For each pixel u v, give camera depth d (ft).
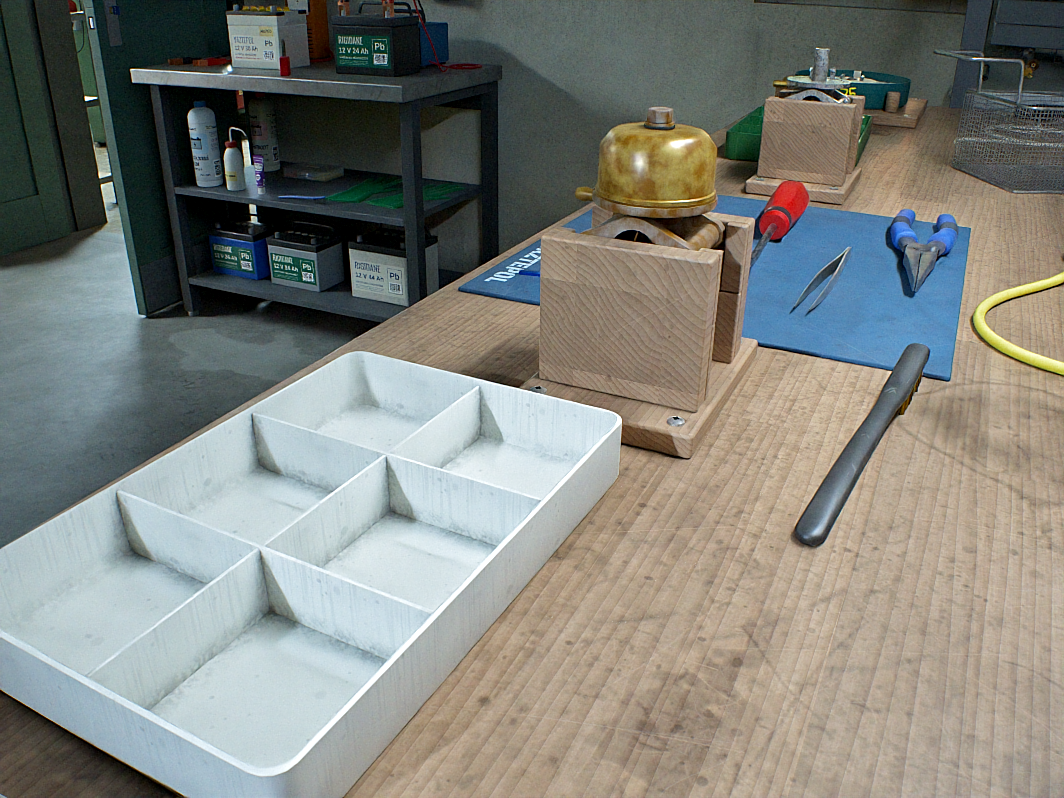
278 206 8.597
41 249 11.977
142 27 8.877
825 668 0.919
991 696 0.881
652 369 1.344
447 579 1.035
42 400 7.934
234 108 10.235
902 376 1.416
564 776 0.795
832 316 1.792
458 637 0.893
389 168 9.806
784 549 1.105
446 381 1.329
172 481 1.112
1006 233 2.406
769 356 1.634
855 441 1.257
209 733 0.823
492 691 0.887
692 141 1.275
